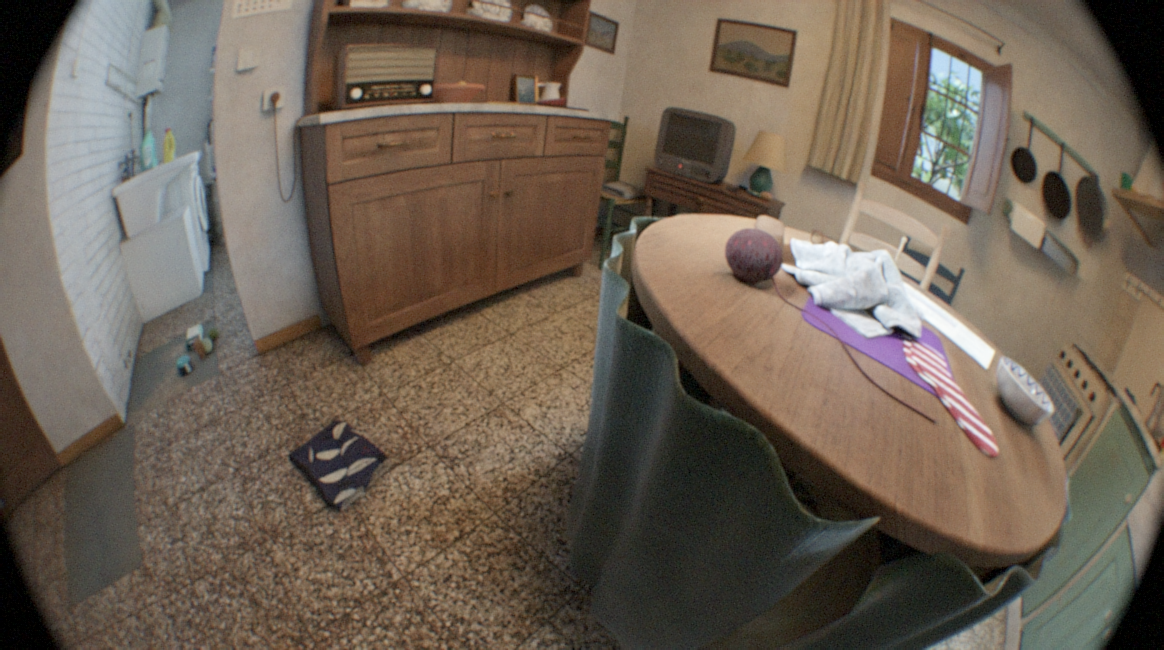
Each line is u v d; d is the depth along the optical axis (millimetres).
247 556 624
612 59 2068
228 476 793
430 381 1340
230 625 443
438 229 1327
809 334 387
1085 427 423
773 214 1797
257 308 1205
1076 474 409
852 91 1310
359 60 830
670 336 368
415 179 1150
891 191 1491
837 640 257
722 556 314
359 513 854
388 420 1151
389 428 1124
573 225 1929
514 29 1323
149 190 989
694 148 1791
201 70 1486
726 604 325
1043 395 267
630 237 640
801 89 1586
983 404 312
